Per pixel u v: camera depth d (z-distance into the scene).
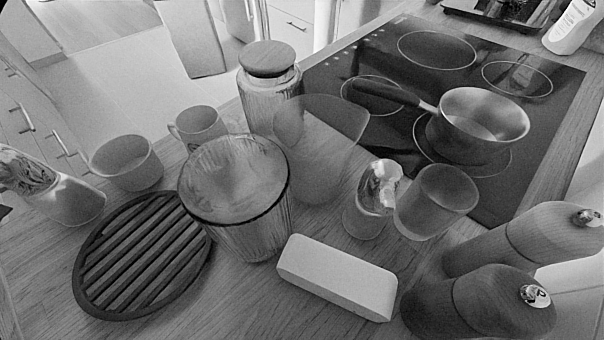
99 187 0.400
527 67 0.600
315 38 1.389
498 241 0.238
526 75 0.581
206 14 1.758
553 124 0.483
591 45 0.654
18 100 1.076
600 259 0.249
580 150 0.451
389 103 0.520
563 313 0.244
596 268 0.246
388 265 0.328
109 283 0.299
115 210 0.355
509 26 0.717
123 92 1.997
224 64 2.099
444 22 0.760
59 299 0.304
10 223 0.363
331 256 0.260
